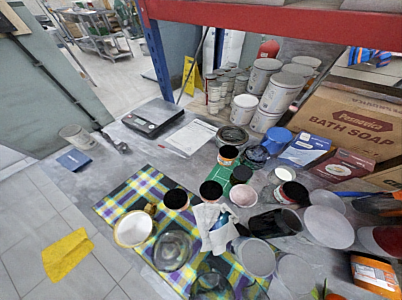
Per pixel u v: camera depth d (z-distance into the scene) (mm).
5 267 966
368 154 472
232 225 401
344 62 1354
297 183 402
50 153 1569
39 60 1130
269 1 323
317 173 490
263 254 276
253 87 742
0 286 907
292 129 566
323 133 504
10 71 1055
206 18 409
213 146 589
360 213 420
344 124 446
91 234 1085
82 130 521
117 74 2852
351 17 272
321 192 446
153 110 679
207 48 1986
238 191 450
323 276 333
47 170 522
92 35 2878
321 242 287
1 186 1341
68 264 970
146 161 544
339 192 447
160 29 1647
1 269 959
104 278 927
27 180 1378
